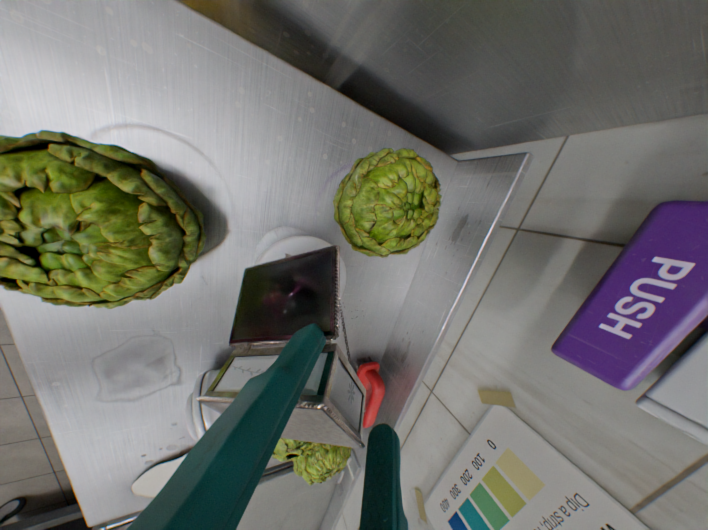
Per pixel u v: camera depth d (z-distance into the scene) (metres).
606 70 0.146
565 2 0.115
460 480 0.313
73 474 0.288
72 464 0.282
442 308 0.338
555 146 0.242
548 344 0.236
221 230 0.237
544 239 0.245
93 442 0.281
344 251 0.313
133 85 0.169
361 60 0.198
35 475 1.108
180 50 0.171
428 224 0.232
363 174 0.210
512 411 0.263
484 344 0.297
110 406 0.270
